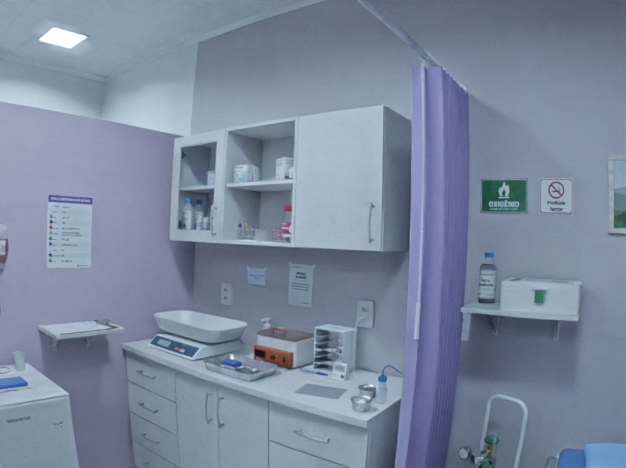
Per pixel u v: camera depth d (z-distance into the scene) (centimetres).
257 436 180.1
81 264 216.6
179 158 249.0
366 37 212.9
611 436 144.1
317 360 211.9
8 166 181.1
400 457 152.1
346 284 218.3
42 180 196.9
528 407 166.2
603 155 151.2
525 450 165.1
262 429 178.5
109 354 230.6
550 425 159.9
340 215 188.0
